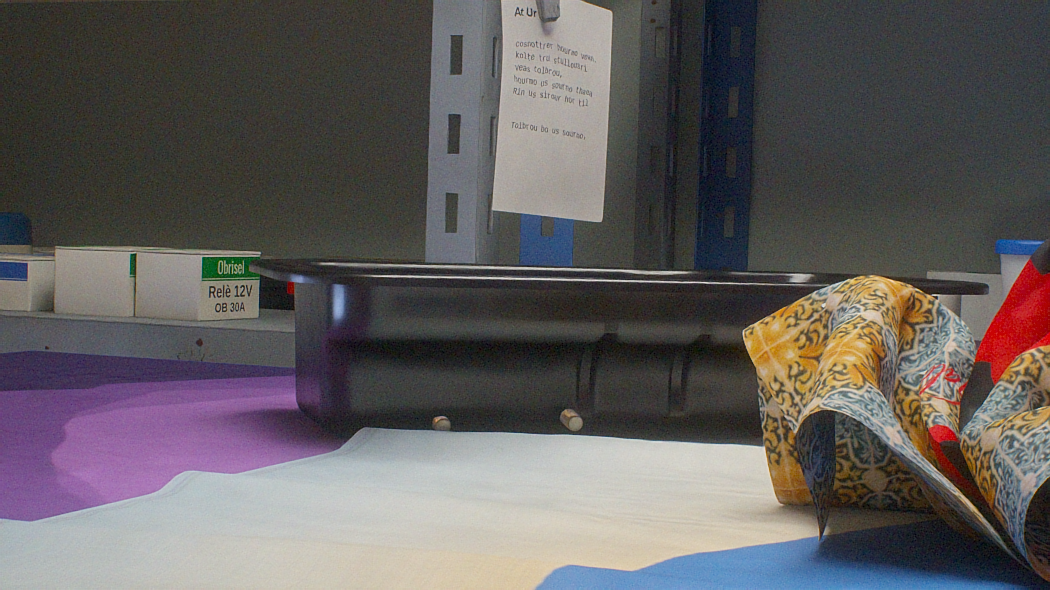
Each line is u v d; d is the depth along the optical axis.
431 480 0.710
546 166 0.858
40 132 1.857
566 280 0.776
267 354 1.267
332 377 0.816
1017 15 1.510
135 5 1.813
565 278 0.777
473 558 0.511
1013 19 1.512
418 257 1.710
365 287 0.780
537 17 0.852
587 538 0.593
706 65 1.573
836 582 0.533
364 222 1.729
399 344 0.807
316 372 0.833
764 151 1.590
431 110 1.214
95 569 0.517
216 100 1.783
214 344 1.282
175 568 0.520
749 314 0.822
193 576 0.512
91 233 1.838
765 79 1.588
